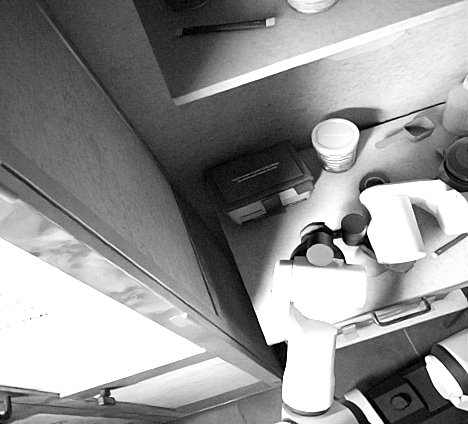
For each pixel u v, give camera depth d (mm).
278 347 1800
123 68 829
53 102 536
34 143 433
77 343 704
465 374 1101
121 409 1232
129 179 729
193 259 964
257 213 1083
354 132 1035
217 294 1066
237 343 1026
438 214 775
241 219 1082
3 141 364
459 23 958
